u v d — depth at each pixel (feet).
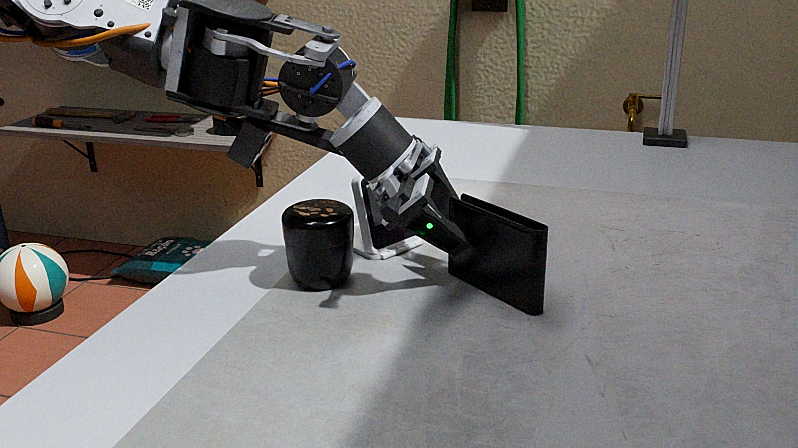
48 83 8.662
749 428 1.689
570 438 1.670
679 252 2.539
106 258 8.824
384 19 7.285
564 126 7.168
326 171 3.408
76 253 8.968
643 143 3.683
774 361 1.931
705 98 6.720
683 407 1.764
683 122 6.848
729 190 3.098
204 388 1.869
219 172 8.442
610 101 6.964
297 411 1.778
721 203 2.939
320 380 1.893
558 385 1.855
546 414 1.751
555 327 2.107
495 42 7.066
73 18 2.011
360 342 2.054
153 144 7.373
